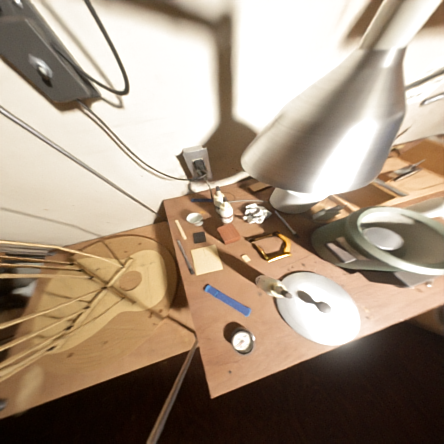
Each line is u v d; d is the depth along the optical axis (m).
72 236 0.537
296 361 0.224
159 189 0.424
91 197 0.374
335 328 0.237
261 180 0.195
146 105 0.222
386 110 0.119
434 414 0.659
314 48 0.215
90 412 0.734
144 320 0.391
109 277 0.467
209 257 0.336
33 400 0.329
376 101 0.116
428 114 0.458
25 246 0.508
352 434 0.642
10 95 0.173
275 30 0.186
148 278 0.456
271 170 0.179
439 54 0.280
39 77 0.145
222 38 0.179
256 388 0.744
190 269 0.318
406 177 0.399
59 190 0.324
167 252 0.510
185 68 0.195
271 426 0.670
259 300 0.278
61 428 0.709
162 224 0.618
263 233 0.368
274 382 0.753
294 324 0.246
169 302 0.412
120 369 0.351
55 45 0.135
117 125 0.236
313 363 0.785
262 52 0.202
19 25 0.118
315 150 0.144
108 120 0.226
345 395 0.710
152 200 0.466
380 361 0.772
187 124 0.267
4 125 0.197
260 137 0.189
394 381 0.726
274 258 0.311
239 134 0.322
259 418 0.686
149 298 0.421
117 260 0.503
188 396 0.744
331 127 0.129
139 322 0.389
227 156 0.376
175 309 0.420
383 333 0.839
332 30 0.202
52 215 0.396
